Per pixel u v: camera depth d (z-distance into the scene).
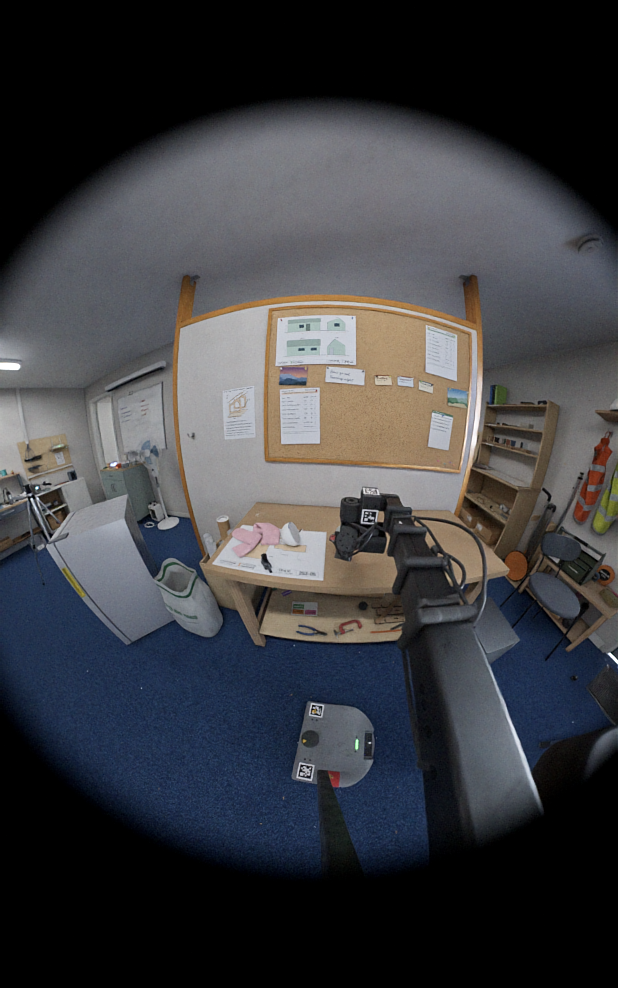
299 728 0.455
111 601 0.547
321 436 0.967
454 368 0.763
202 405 0.933
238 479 1.092
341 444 0.976
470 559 0.622
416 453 0.964
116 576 0.585
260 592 1.260
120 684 0.371
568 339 0.509
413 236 0.389
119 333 0.846
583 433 0.666
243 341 0.794
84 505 1.689
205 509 1.190
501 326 0.843
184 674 0.587
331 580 0.577
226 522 1.096
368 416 0.914
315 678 0.719
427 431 0.915
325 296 0.682
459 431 0.893
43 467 1.050
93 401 1.620
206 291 0.799
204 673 0.633
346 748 0.320
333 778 0.213
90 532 0.474
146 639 0.686
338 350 0.794
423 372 0.800
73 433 1.519
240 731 0.399
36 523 0.923
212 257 0.507
